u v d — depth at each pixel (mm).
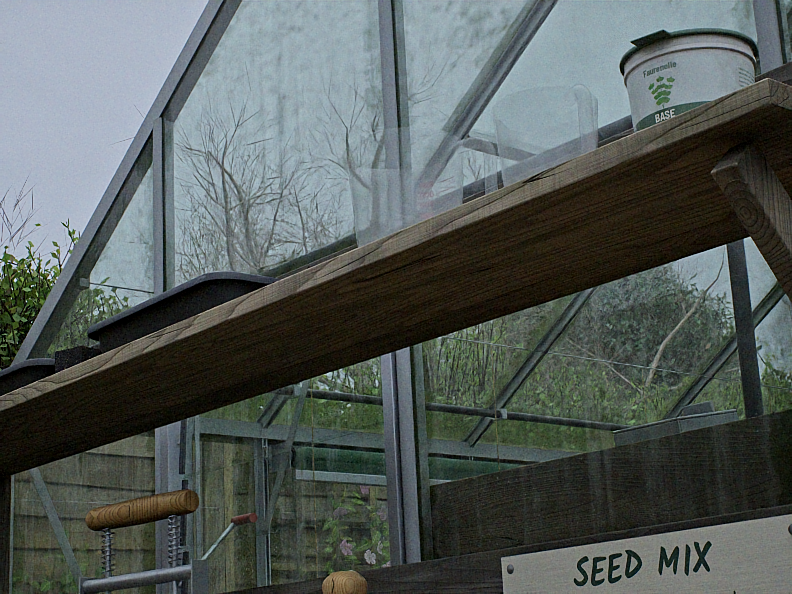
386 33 2082
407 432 1933
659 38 1142
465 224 1193
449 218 1209
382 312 1443
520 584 1369
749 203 1011
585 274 1347
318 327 1488
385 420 1966
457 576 1455
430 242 1229
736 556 1187
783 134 1027
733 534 1192
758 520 1176
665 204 1163
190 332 1496
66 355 1790
